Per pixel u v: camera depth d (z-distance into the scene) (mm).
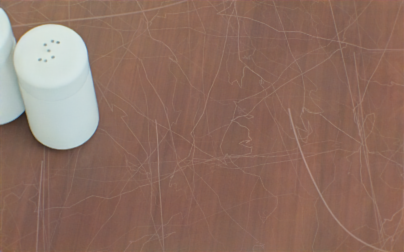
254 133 554
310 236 525
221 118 557
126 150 544
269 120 558
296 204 534
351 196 538
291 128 557
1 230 517
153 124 553
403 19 597
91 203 528
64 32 479
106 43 578
